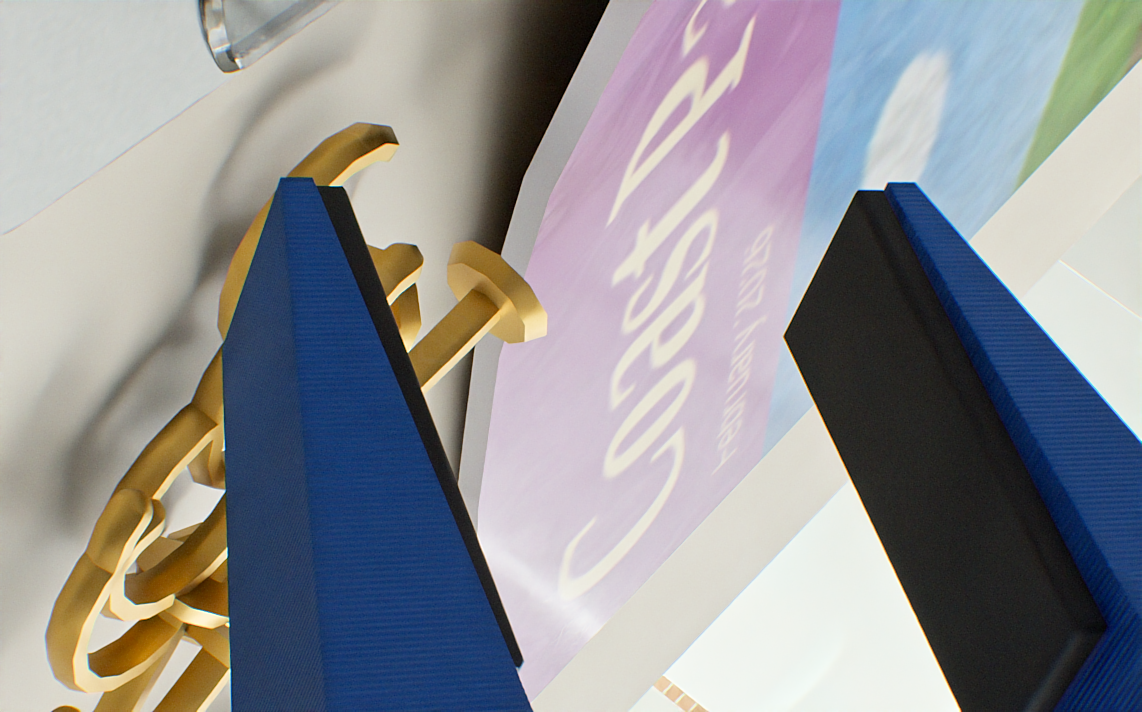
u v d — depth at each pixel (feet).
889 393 0.611
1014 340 0.599
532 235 1.042
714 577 1.677
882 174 1.379
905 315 0.606
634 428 1.317
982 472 0.584
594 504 1.336
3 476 0.930
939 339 0.598
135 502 0.920
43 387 0.916
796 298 1.388
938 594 0.598
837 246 0.627
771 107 1.213
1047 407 0.587
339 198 0.575
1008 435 0.586
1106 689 0.562
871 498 0.618
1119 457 0.583
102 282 0.905
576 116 0.970
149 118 0.688
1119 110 1.767
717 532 1.625
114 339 0.934
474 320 1.002
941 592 0.597
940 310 0.603
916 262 0.611
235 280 0.929
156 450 0.957
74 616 0.931
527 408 1.190
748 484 1.616
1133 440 0.588
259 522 0.549
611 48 0.929
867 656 2.587
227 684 1.186
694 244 1.233
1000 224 1.708
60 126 0.659
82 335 0.916
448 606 0.509
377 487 0.523
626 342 1.241
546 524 1.301
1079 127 1.717
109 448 0.977
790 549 2.592
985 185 1.521
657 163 1.129
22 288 0.869
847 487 2.536
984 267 0.612
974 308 0.602
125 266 0.911
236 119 0.910
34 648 1.024
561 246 1.084
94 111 0.667
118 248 0.901
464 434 1.186
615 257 1.164
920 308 0.602
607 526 1.369
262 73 0.906
